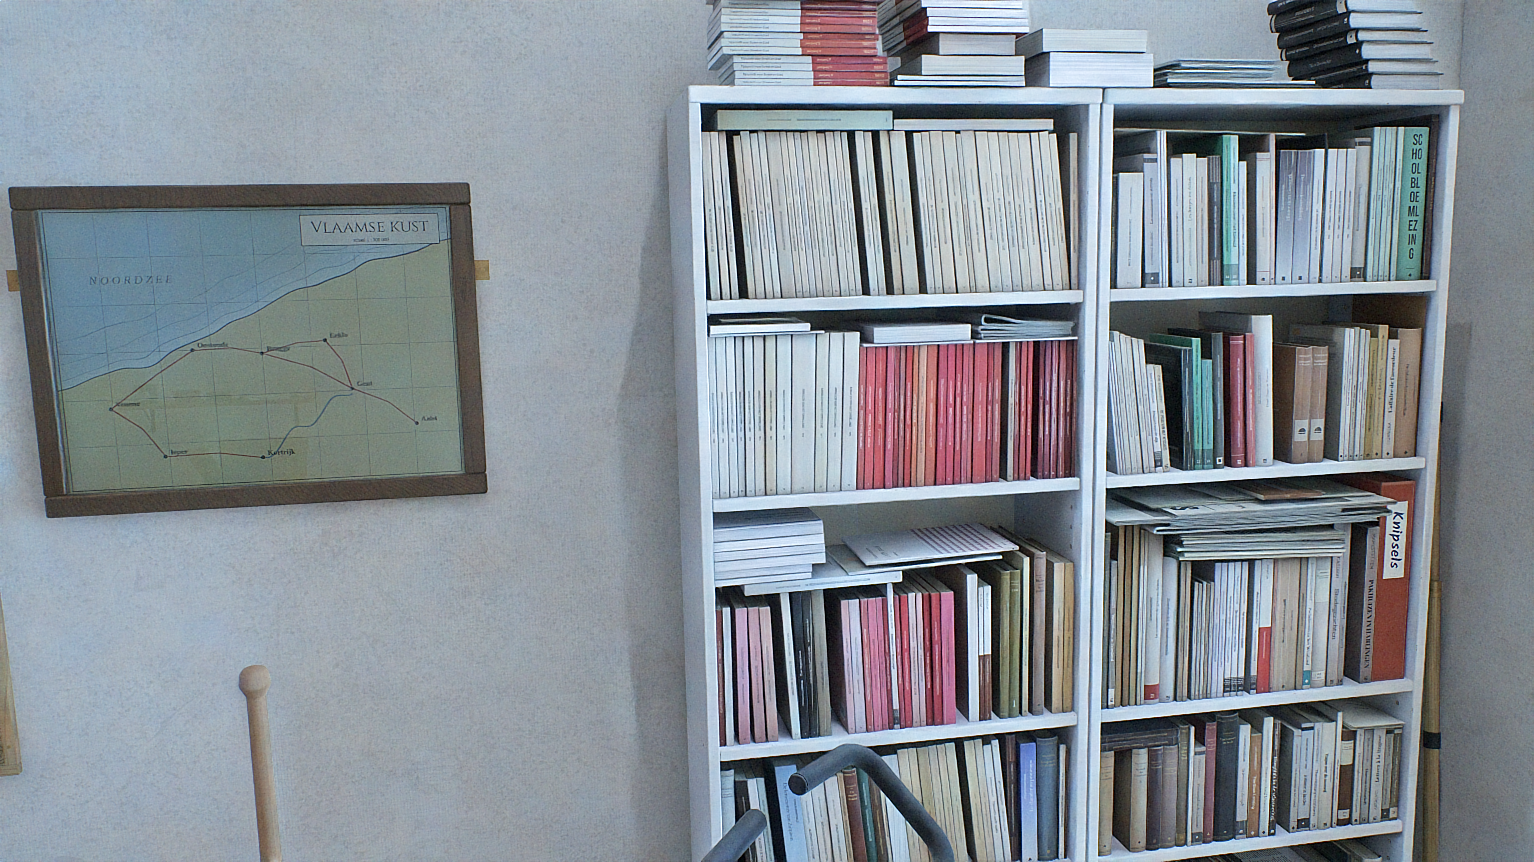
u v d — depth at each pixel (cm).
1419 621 200.7
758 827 149.8
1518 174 208.6
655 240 196.8
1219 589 193.7
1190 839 199.4
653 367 199.8
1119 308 211.3
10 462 182.9
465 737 202.7
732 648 184.2
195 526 189.4
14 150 176.8
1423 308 194.5
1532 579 210.0
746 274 172.1
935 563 182.9
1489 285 216.3
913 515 209.4
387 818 202.2
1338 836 204.3
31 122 176.7
